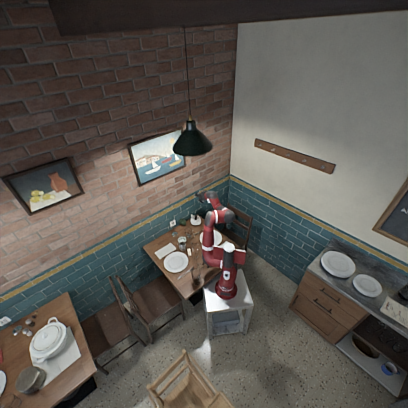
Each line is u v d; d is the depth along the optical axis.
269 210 2.495
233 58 1.932
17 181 1.334
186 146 1.327
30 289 1.752
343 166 1.659
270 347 2.201
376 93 1.323
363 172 1.571
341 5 0.264
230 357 2.155
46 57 1.156
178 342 2.285
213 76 1.888
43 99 1.232
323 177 1.820
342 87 1.441
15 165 1.296
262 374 2.036
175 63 1.618
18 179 1.332
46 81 1.202
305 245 2.311
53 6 1.029
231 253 1.574
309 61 1.521
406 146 1.326
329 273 1.810
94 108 1.419
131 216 2.058
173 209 2.392
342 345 2.077
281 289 2.670
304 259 2.413
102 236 1.956
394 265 1.696
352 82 1.389
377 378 1.874
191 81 1.775
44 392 1.430
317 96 1.581
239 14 0.364
